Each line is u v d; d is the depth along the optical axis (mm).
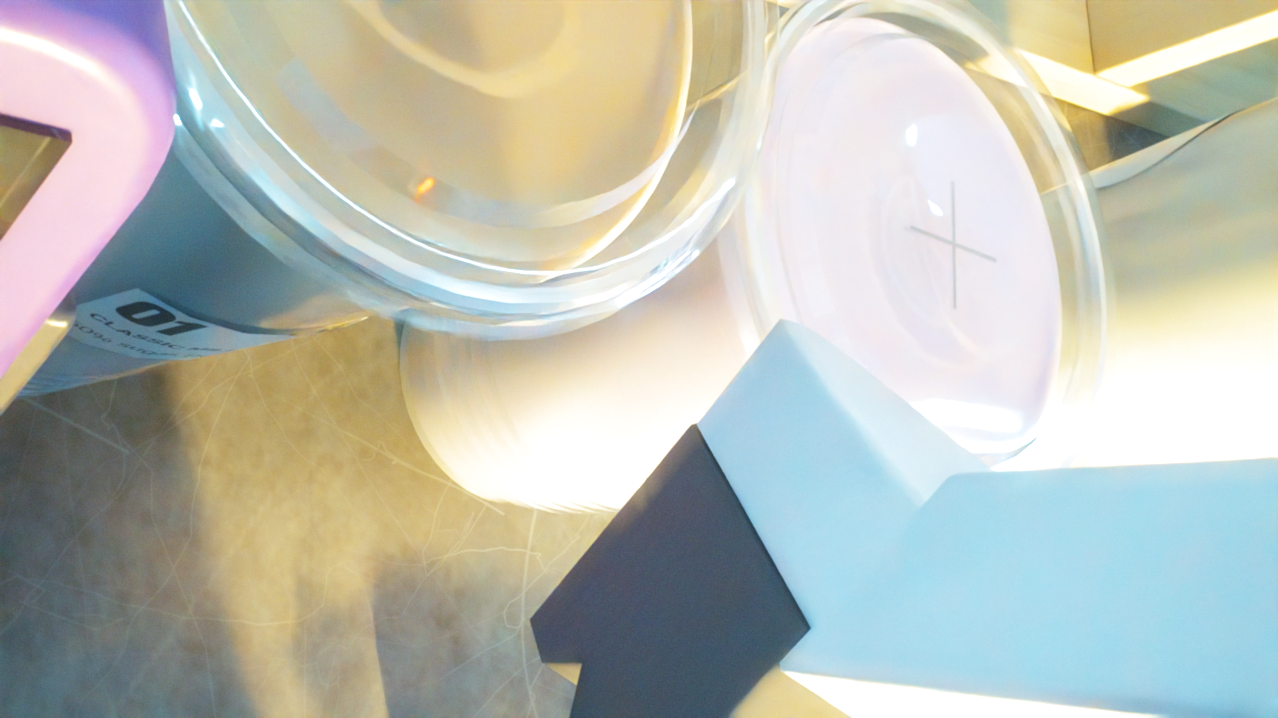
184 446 365
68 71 118
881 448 59
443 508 403
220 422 371
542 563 417
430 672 392
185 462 364
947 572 52
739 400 68
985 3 536
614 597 67
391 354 401
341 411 390
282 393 382
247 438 375
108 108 122
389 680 385
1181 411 410
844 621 55
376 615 386
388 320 403
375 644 385
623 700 63
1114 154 600
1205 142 412
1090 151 591
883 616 54
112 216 132
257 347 380
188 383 368
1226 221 392
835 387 64
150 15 124
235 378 375
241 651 364
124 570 352
